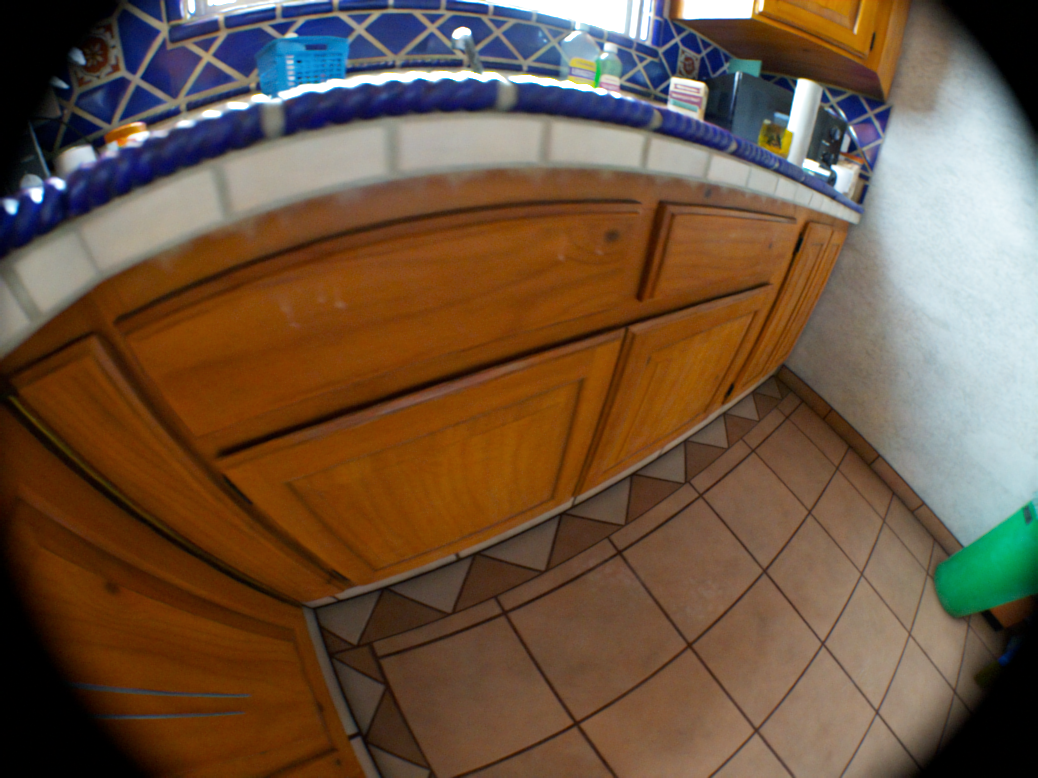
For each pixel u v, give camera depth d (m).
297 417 0.297
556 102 0.196
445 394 0.363
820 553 0.752
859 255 0.872
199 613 0.224
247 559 0.346
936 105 0.364
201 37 0.242
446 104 0.169
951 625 0.401
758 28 0.506
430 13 0.448
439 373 0.365
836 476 0.977
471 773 0.373
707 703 0.481
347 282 0.231
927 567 0.599
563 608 0.703
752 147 0.315
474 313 0.313
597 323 0.447
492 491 0.552
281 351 0.230
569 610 0.699
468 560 0.786
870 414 0.981
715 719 0.445
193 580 0.244
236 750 0.131
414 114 0.169
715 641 0.607
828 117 0.601
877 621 0.524
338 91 0.129
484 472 0.499
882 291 0.826
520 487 0.594
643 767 0.378
